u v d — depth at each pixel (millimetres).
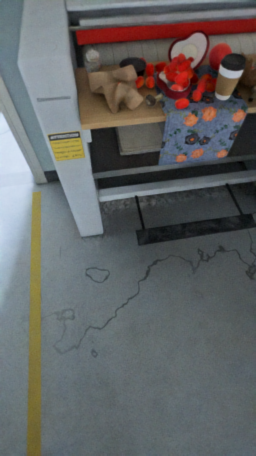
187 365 1232
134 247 1539
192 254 1520
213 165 1867
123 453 1068
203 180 1607
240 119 754
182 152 836
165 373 1215
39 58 644
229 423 1121
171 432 1104
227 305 1375
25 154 1522
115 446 1079
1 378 1197
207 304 1377
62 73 678
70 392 1173
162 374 1213
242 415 1136
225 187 1769
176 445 1082
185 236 1411
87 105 731
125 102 704
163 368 1225
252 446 1082
